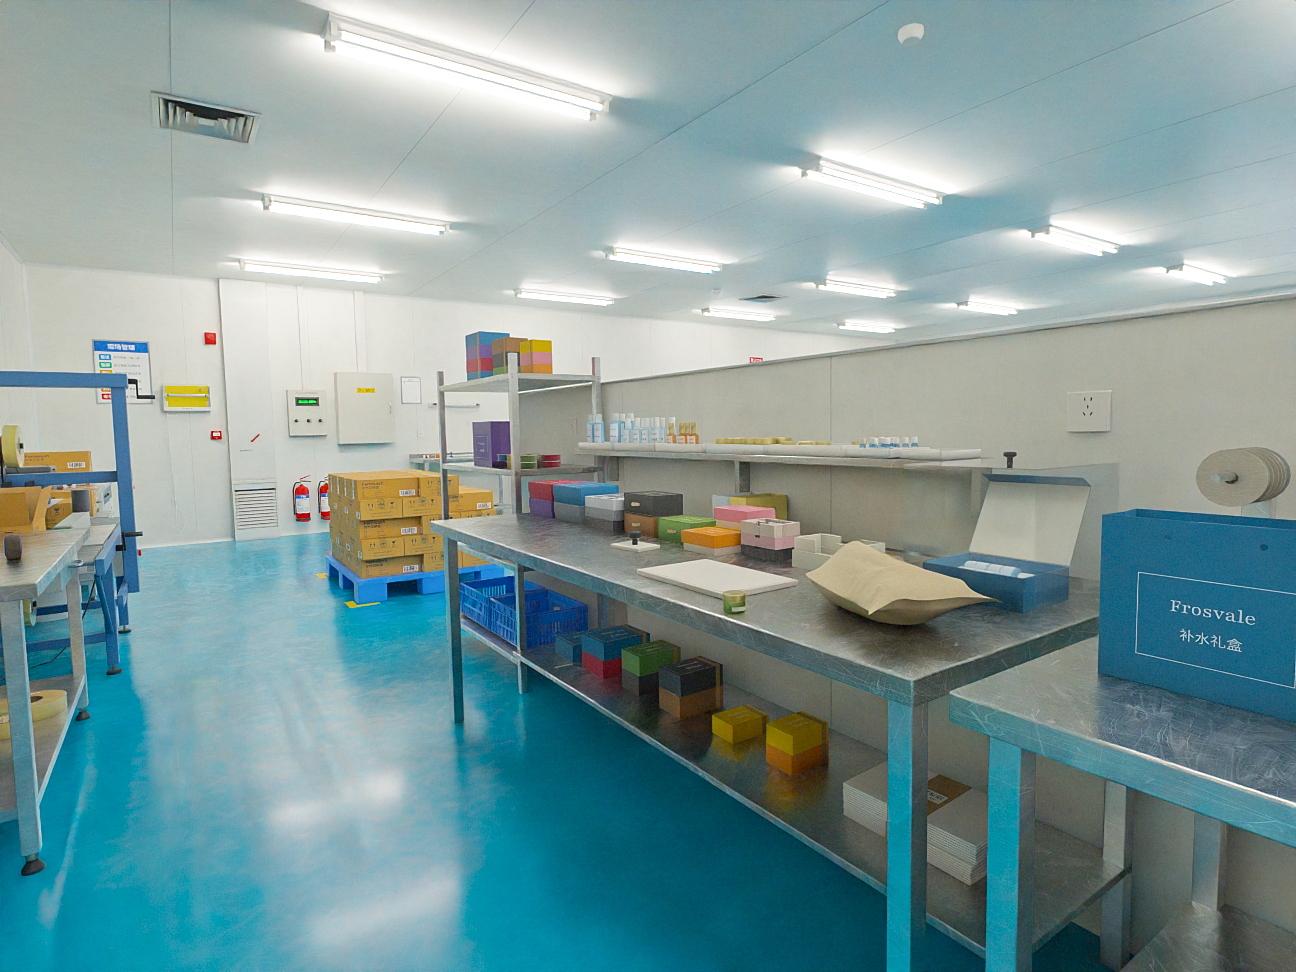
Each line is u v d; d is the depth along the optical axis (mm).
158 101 3405
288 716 2755
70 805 2115
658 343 10463
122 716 2785
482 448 3324
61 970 1458
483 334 3482
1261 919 1235
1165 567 852
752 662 2380
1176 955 1155
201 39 2899
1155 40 3038
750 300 9021
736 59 3132
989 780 874
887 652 1021
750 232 5918
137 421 6981
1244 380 1247
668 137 3958
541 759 2356
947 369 1722
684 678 2130
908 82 3371
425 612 4315
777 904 1620
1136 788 701
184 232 5624
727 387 2408
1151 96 3563
